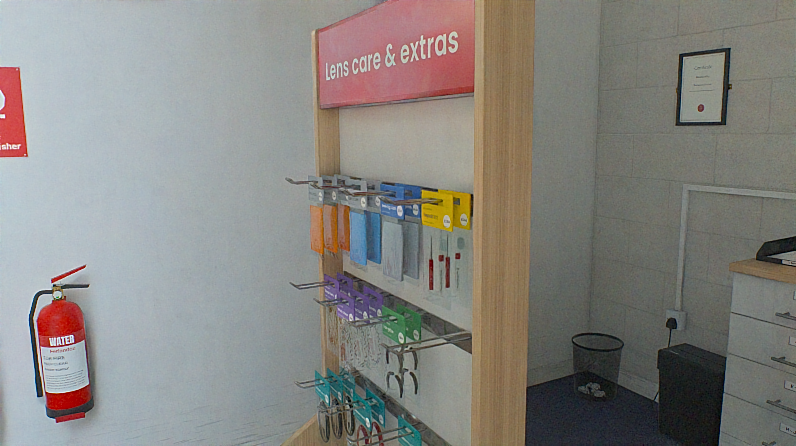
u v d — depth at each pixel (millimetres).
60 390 1955
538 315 3171
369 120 1030
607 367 3255
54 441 2117
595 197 3247
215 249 2309
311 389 2586
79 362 1984
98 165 2074
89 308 2119
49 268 2041
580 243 3252
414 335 894
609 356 3140
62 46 1973
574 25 3031
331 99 1068
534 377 3204
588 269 3308
